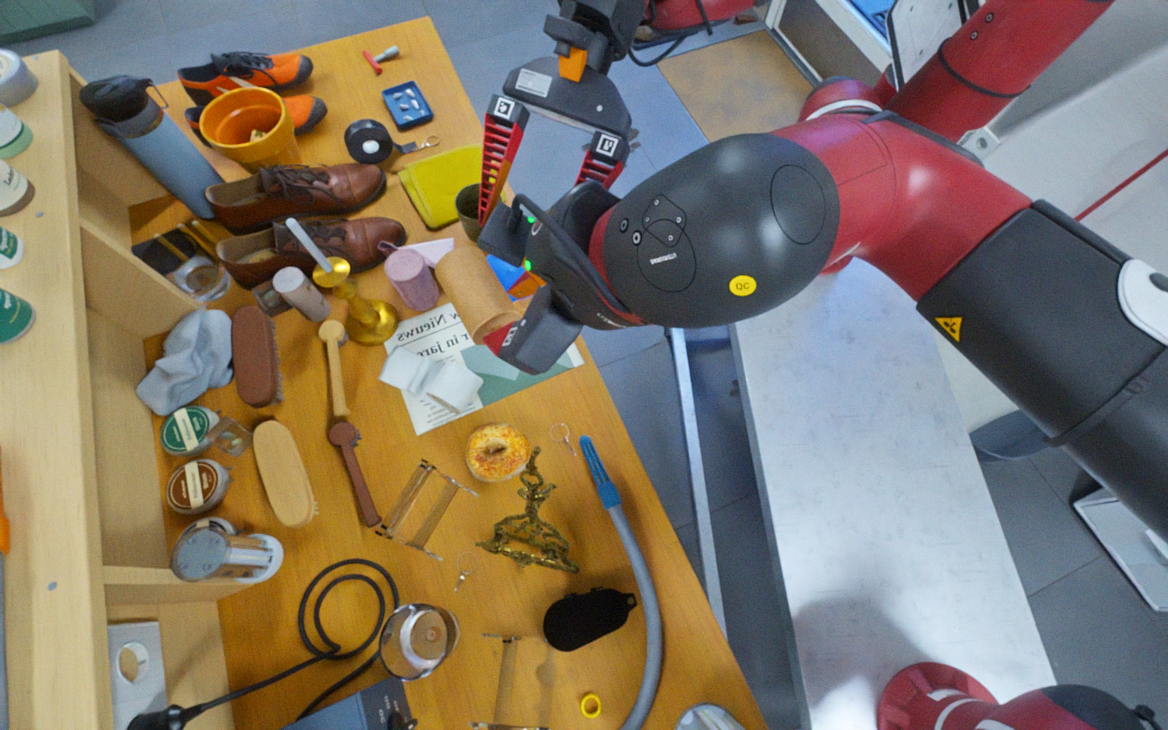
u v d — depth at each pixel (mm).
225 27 2508
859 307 1088
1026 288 270
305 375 848
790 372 1028
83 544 490
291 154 954
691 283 257
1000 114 1639
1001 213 281
